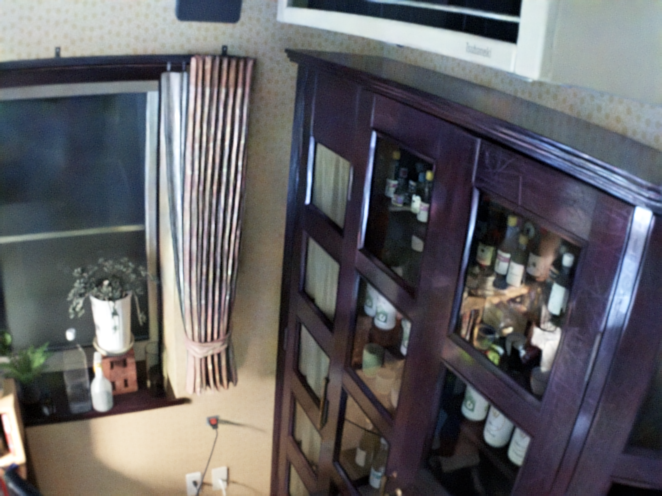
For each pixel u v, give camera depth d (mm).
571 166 913
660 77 923
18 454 1762
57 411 2004
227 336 2049
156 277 2117
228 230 1906
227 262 1973
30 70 1546
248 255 2183
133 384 2207
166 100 1751
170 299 2151
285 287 2242
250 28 1876
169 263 2111
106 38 1646
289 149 2114
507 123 1029
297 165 2059
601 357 892
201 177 1801
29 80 1551
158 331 2403
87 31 1606
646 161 936
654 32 873
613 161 855
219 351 2043
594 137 1074
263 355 2379
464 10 901
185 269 1922
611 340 874
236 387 2367
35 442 1974
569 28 760
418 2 1063
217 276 1950
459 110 1151
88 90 1923
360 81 1526
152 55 1702
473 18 984
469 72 1733
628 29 831
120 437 2166
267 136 2052
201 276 1954
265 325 2332
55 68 1591
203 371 2051
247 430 2478
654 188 757
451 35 922
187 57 1702
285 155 2114
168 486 2371
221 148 1820
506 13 942
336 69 1644
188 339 2014
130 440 2195
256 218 2146
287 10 1533
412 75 1578
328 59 1697
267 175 2107
